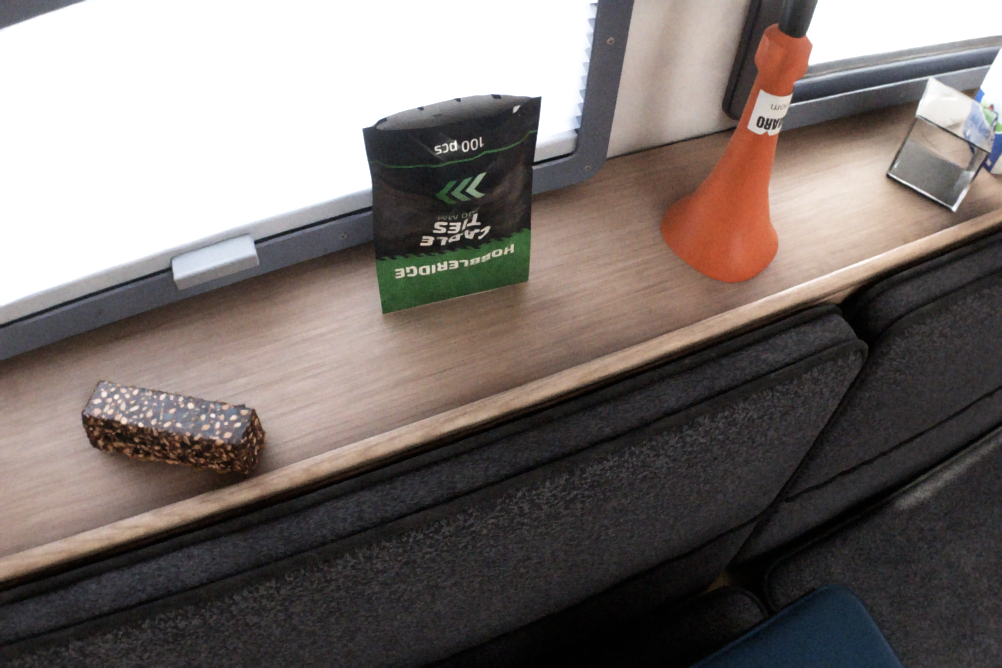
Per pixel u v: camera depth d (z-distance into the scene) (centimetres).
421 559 45.7
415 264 51.4
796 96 68.0
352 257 57.5
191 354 51.7
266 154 48.2
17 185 40.9
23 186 41.0
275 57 42.7
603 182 63.5
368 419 49.5
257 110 45.2
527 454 47.5
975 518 90.0
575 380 50.5
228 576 41.8
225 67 41.9
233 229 50.7
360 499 45.1
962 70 71.6
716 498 60.2
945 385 68.5
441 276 53.3
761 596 86.9
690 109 65.0
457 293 55.2
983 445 97.8
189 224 49.5
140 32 37.8
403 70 46.6
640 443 49.0
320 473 45.9
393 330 53.8
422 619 53.2
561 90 53.8
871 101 69.0
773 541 87.3
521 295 56.1
